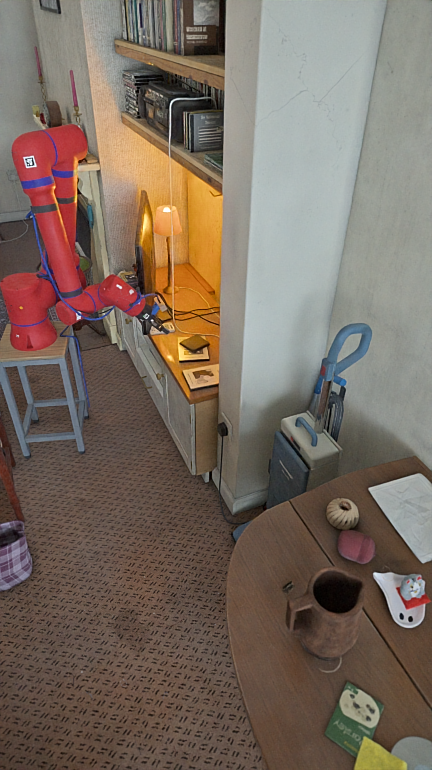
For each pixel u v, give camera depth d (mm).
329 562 1213
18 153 1662
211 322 2489
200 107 1844
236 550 1237
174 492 2317
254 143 1311
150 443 2568
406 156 1300
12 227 4903
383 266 1479
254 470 2121
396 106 1292
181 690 1659
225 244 1633
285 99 1275
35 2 3169
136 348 2832
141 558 2045
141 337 2799
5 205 4947
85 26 2193
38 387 2923
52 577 1975
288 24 1177
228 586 1162
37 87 4502
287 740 923
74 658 1736
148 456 2496
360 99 1356
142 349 2779
